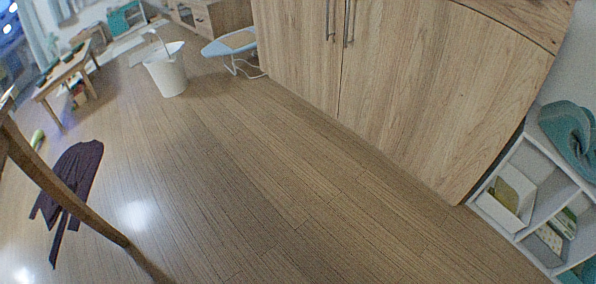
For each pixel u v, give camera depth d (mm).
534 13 256
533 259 576
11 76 2027
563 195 441
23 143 289
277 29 981
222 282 656
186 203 848
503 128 458
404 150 802
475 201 781
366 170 934
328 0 636
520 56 337
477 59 433
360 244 737
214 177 928
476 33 399
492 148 511
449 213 783
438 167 710
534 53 304
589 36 281
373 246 730
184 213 819
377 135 876
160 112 1235
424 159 745
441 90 565
